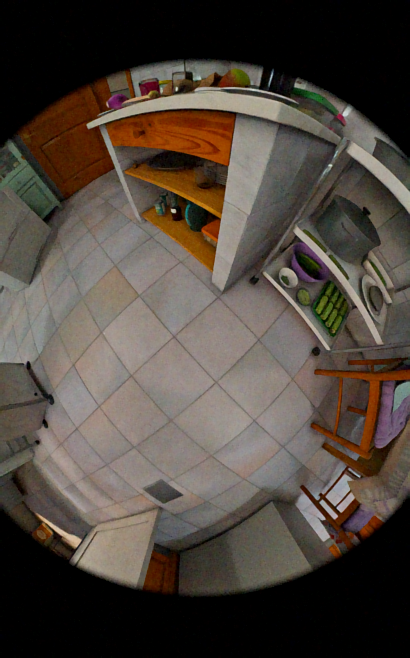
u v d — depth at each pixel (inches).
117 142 10.82
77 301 31.64
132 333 30.20
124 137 9.41
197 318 30.78
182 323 30.59
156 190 28.91
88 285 32.42
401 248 8.16
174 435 26.35
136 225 35.91
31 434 23.29
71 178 35.44
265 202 11.21
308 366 28.87
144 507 21.12
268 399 27.73
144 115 5.36
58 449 23.47
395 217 6.40
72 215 39.34
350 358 28.96
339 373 20.63
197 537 18.00
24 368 25.05
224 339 30.04
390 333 17.35
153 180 17.00
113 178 44.14
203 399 27.89
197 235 30.68
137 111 4.07
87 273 33.12
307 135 3.83
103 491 21.57
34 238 30.70
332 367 28.66
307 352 29.47
